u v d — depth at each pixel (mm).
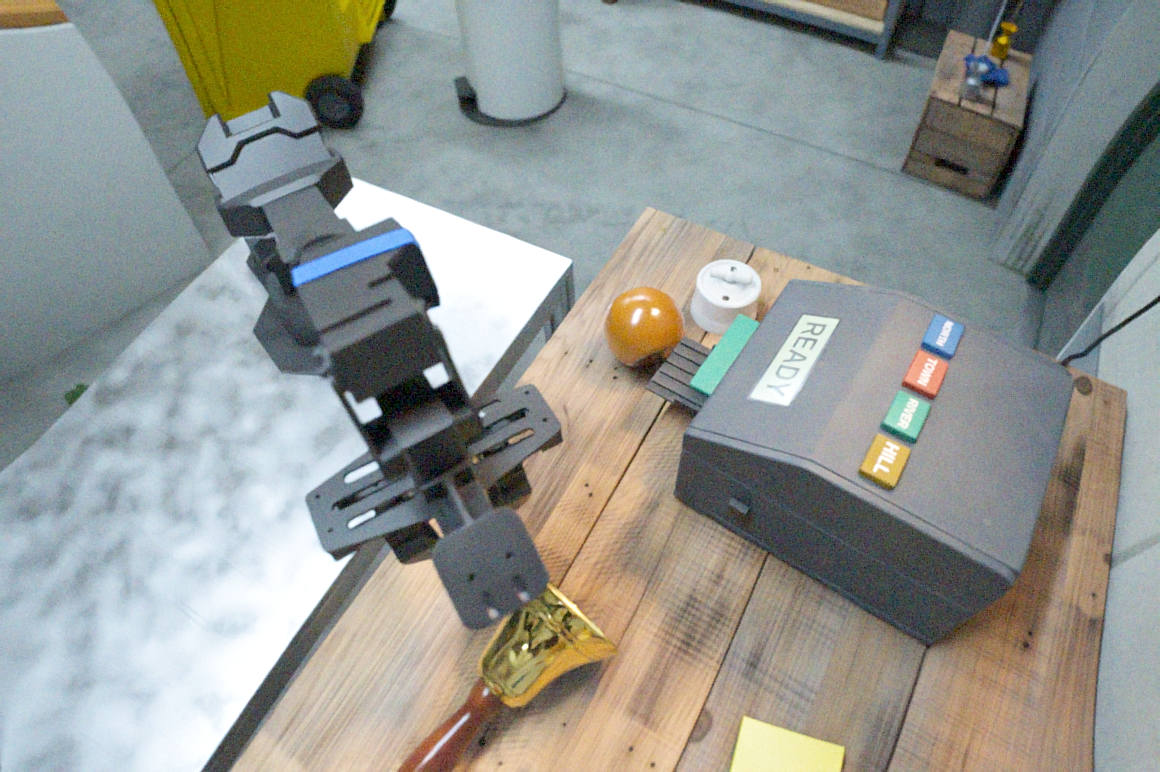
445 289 952
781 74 2574
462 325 914
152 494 774
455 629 535
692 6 2887
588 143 2338
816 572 537
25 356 1780
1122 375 707
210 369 877
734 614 539
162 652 669
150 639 676
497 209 2151
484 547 327
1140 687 471
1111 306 820
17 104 1434
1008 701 492
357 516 380
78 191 1611
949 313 519
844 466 445
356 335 297
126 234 1774
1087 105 1537
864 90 2516
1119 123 1530
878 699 500
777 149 2308
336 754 482
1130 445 626
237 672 660
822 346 517
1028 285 1942
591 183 2218
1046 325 1777
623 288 740
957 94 1998
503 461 394
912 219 2106
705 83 2540
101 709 635
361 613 542
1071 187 1704
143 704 638
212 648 674
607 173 2246
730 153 2298
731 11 2862
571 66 2615
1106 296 850
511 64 2222
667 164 2269
